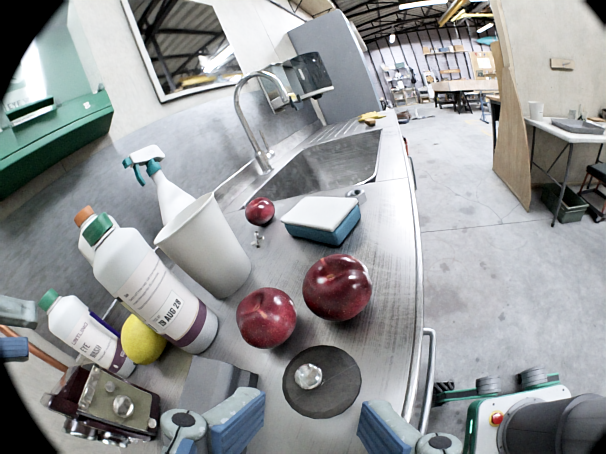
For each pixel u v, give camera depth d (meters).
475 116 3.541
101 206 0.236
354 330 0.154
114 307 0.232
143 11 0.169
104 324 0.145
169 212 0.302
